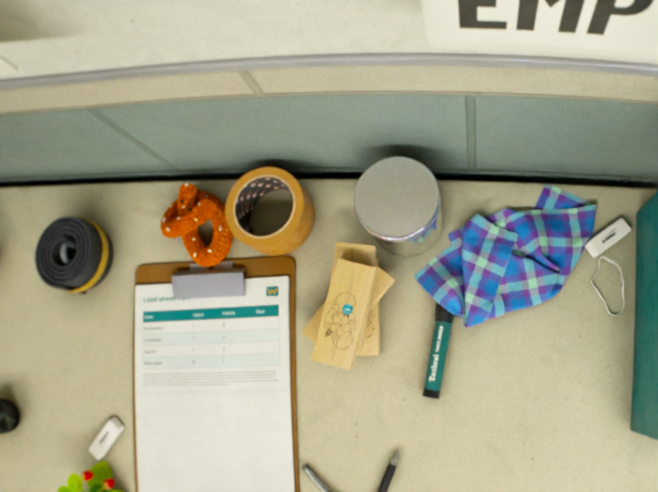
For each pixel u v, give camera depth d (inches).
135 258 27.10
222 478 25.45
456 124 22.34
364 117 21.80
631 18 10.61
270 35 14.63
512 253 26.65
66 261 25.28
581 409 26.06
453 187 27.47
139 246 27.18
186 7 13.05
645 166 25.92
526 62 15.81
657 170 26.33
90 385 26.23
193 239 26.17
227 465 25.53
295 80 18.74
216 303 26.55
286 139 23.92
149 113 20.79
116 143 23.65
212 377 26.09
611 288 26.79
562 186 27.46
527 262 26.54
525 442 25.87
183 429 25.75
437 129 22.86
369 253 25.05
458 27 11.31
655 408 22.36
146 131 22.51
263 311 26.48
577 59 15.74
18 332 26.60
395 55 15.77
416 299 26.76
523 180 28.73
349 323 23.98
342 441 25.90
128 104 19.88
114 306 26.77
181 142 23.90
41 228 27.36
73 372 26.32
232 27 14.12
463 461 25.77
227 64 15.83
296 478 25.55
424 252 27.05
